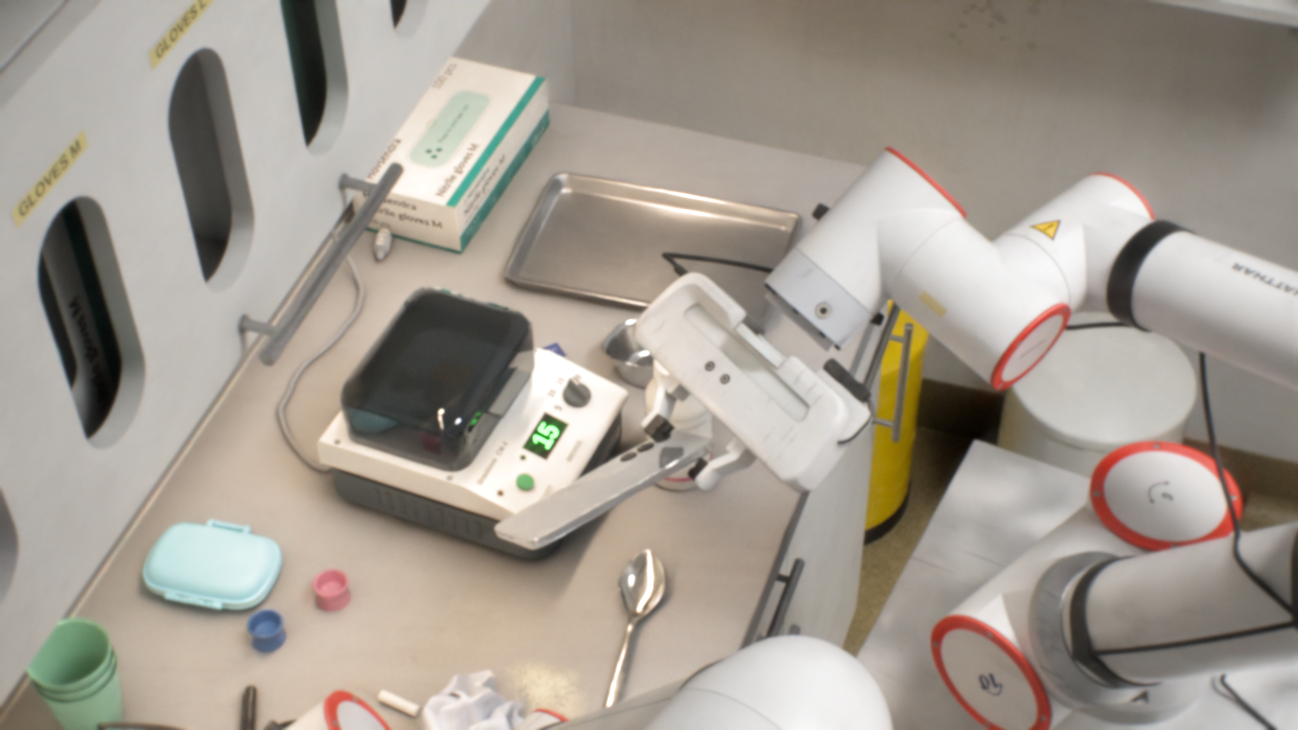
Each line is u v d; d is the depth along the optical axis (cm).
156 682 174.5
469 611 179.7
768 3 269.1
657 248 213.4
